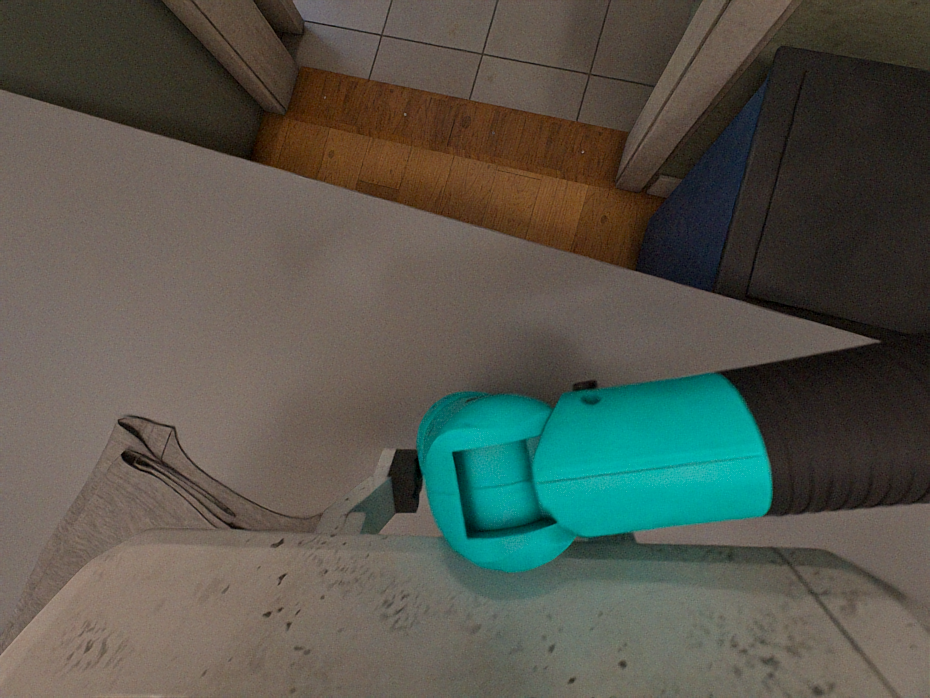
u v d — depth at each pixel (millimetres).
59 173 281
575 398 91
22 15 616
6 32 605
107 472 250
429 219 250
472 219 1070
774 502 75
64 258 277
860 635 80
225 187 266
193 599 89
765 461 73
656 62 1038
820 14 502
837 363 78
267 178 263
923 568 212
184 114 917
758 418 75
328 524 117
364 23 1132
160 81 845
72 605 88
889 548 214
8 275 281
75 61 696
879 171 490
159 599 89
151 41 807
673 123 742
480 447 88
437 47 1105
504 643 80
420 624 83
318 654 79
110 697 73
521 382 239
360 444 248
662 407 81
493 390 241
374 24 1128
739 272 505
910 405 69
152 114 847
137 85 803
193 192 269
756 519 222
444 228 249
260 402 256
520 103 1072
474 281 245
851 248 489
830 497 72
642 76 1040
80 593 91
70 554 248
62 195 279
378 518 135
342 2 1142
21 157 285
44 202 281
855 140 495
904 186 486
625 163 945
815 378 76
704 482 75
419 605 87
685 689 72
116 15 736
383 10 1128
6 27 603
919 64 528
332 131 1126
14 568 269
